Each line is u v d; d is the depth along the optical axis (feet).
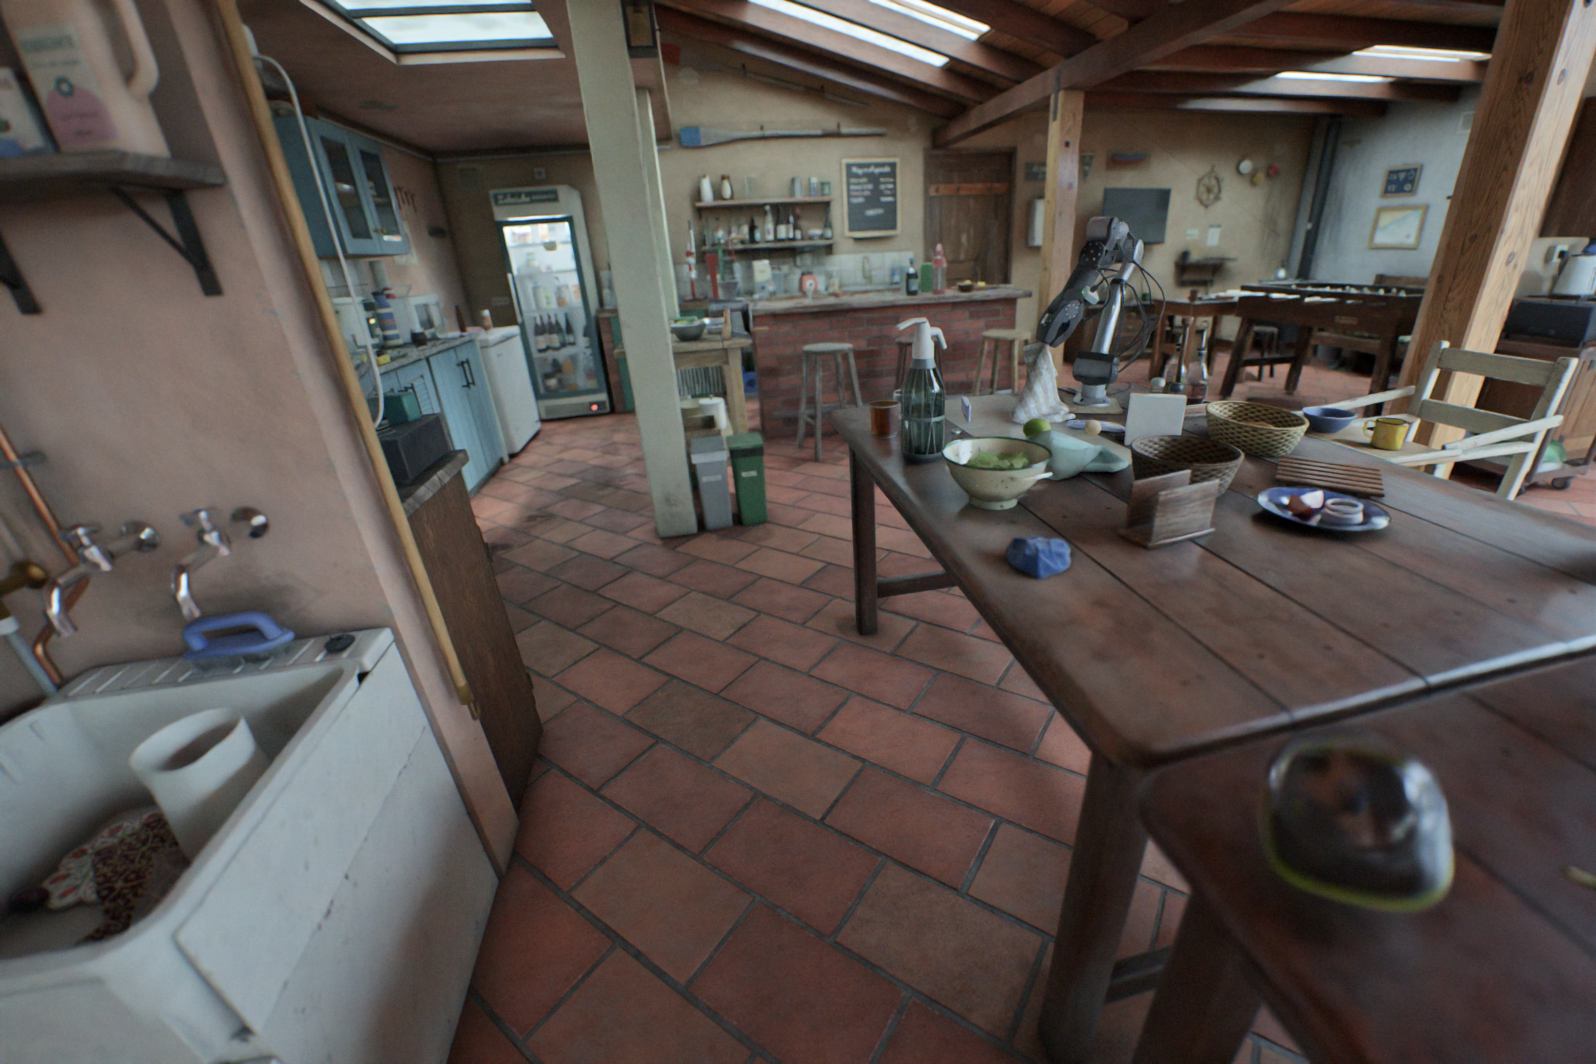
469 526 4.865
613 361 17.689
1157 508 3.156
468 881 4.004
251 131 2.750
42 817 2.861
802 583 8.380
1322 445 4.643
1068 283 5.288
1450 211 9.951
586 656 7.076
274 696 3.185
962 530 3.573
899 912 4.123
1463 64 14.037
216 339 2.810
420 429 4.296
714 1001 3.661
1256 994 1.778
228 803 2.625
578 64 7.237
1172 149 20.208
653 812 4.998
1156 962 3.131
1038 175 19.696
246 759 2.702
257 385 2.924
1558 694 1.987
